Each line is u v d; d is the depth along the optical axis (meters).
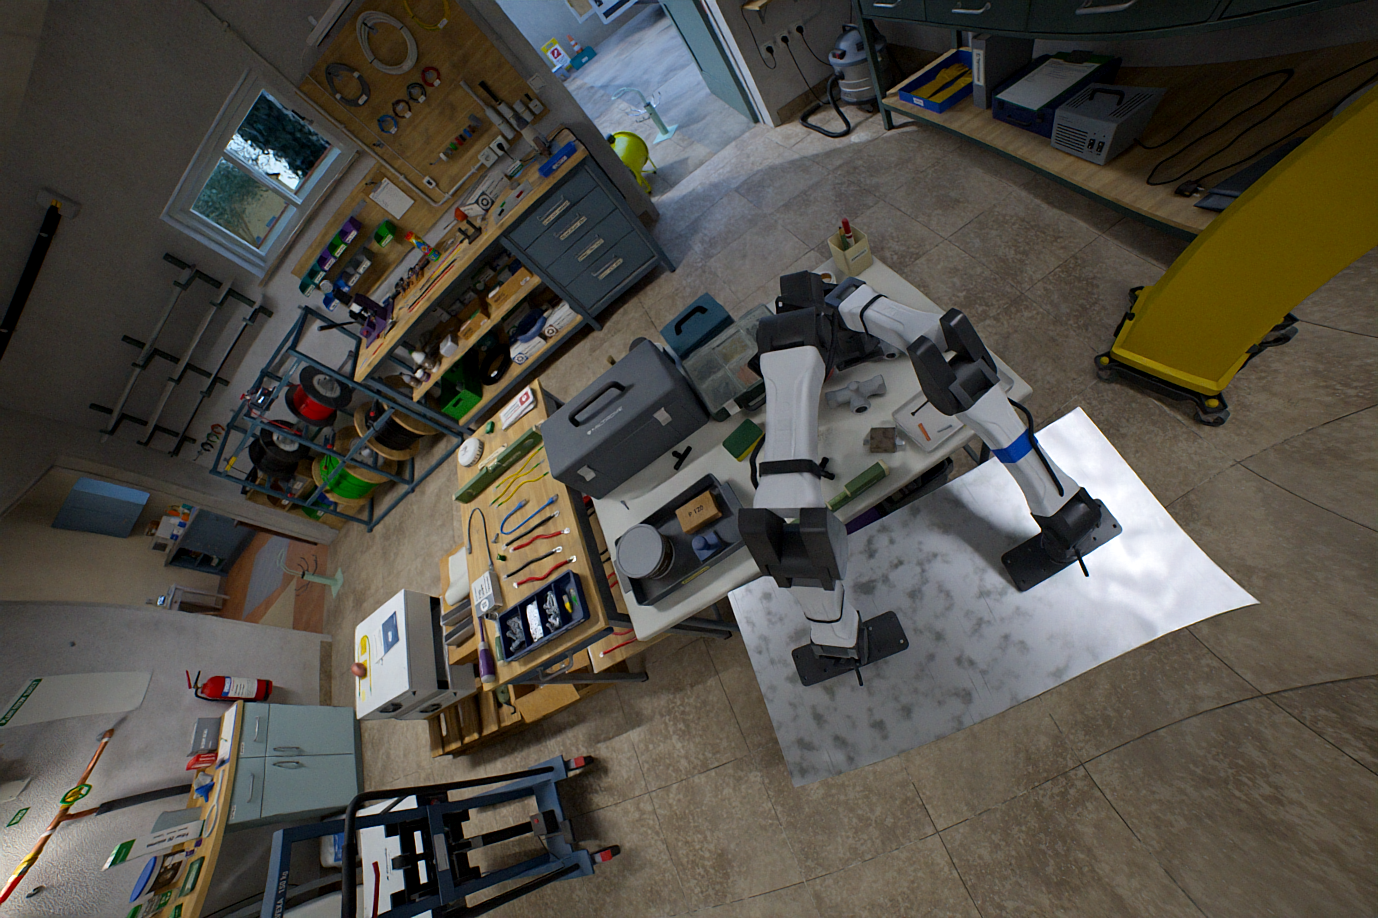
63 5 1.349
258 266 2.267
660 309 2.526
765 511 0.434
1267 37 1.122
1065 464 0.642
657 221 2.920
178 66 1.495
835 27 2.236
